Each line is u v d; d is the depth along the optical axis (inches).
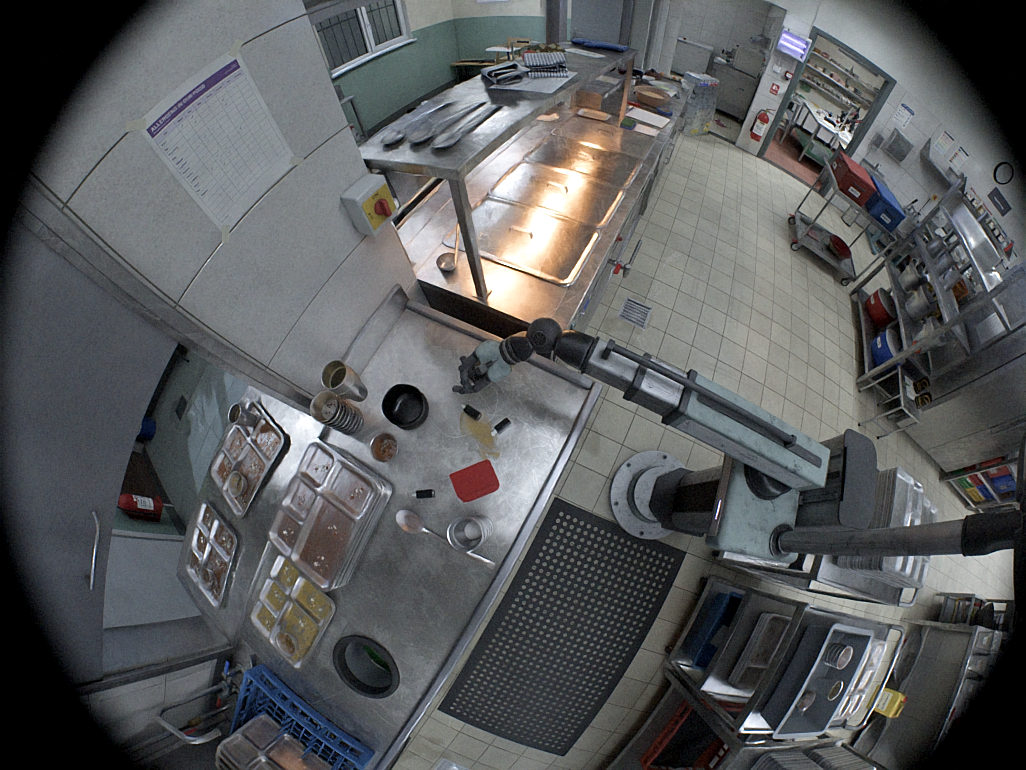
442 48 115.46
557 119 58.46
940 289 36.63
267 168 15.71
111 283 7.58
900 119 40.71
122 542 31.78
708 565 58.86
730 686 33.10
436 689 24.80
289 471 33.28
